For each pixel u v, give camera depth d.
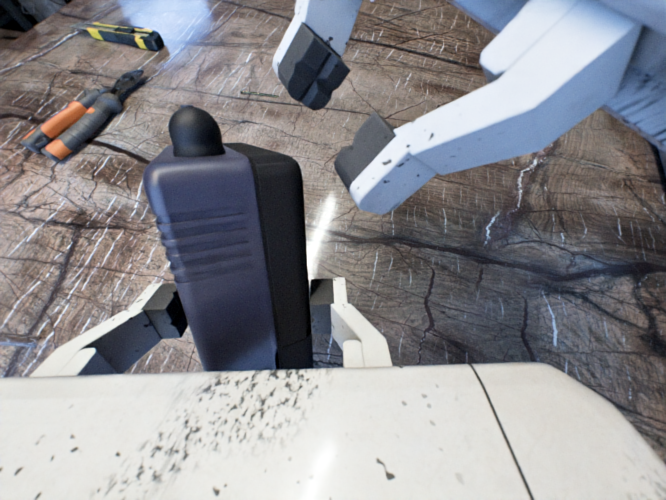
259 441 0.052
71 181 0.322
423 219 0.276
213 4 0.507
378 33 0.436
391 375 0.063
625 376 0.206
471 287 0.242
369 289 0.245
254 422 0.055
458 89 0.365
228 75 0.403
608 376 0.206
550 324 0.225
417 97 0.361
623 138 0.312
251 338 0.090
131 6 0.519
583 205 0.275
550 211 0.273
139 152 0.339
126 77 0.385
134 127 0.360
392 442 0.051
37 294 0.258
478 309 0.233
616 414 0.055
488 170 0.300
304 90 0.084
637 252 0.250
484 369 0.064
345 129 0.340
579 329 0.222
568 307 0.230
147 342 0.100
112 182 0.318
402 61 0.399
